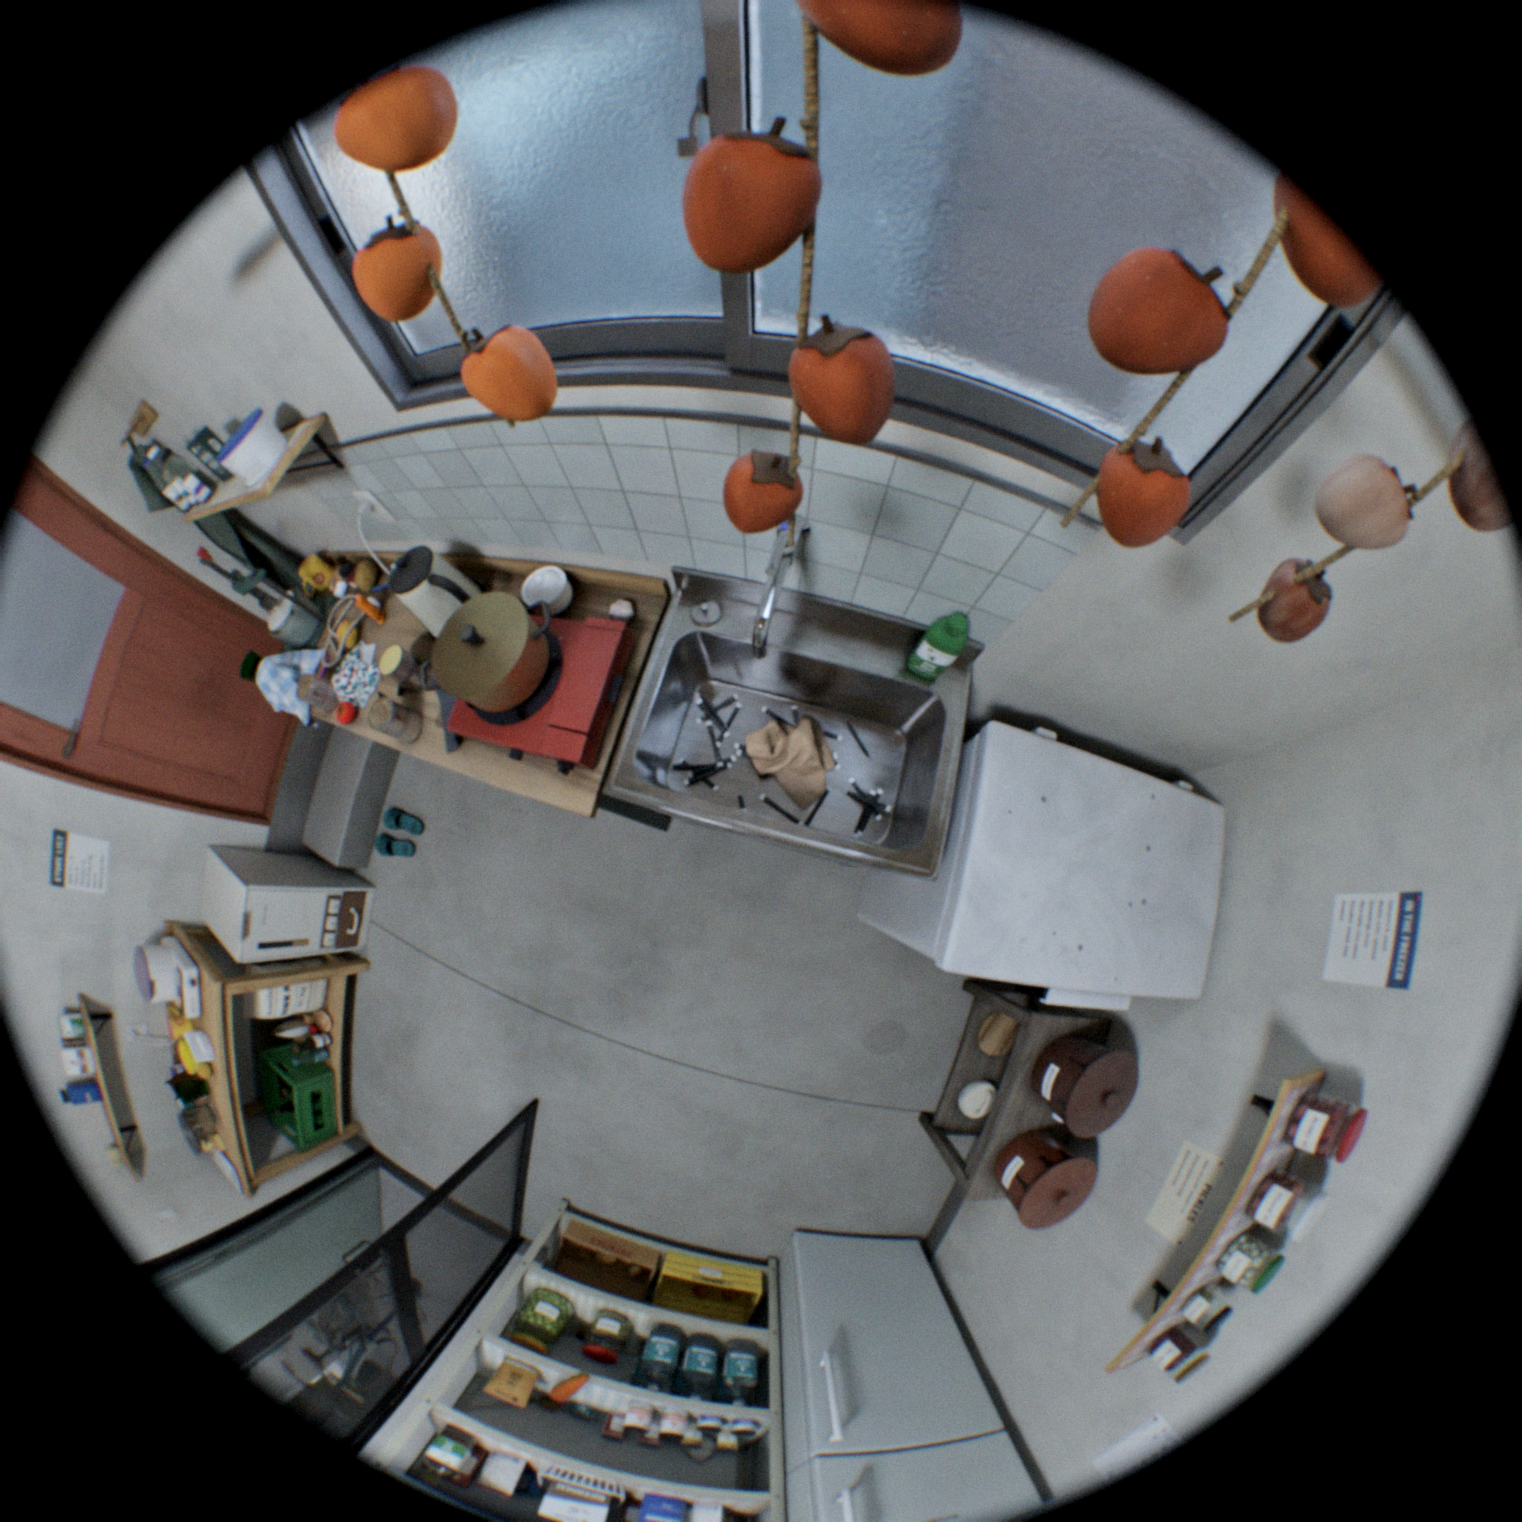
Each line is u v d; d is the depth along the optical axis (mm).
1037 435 364
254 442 327
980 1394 349
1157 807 765
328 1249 696
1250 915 624
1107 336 87
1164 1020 779
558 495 661
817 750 967
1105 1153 735
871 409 155
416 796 1649
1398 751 280
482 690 665
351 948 1411
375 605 897
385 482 636
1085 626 627
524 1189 1277
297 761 1340
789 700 1048
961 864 780
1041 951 715
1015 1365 405
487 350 146
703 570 813
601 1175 1324
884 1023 1463
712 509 639
